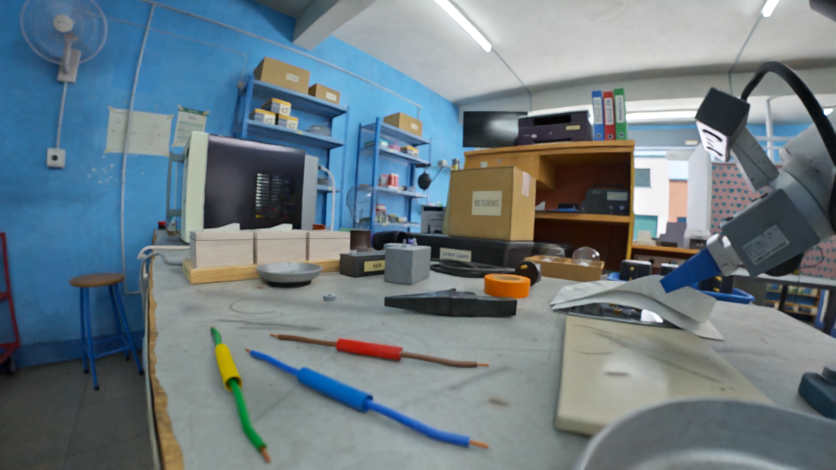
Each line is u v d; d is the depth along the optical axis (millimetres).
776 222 110
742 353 135
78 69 1012
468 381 135
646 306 210
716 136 140
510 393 123
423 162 3309
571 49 2288
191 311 194
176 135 1574
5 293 822
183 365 117
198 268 283
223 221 658
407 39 2473
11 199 860
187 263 307
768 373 105
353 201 2876
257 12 1804
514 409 110
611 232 1541
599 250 1610
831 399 60
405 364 152
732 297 287
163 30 1333
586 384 113
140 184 1441
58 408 766
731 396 84
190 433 75
